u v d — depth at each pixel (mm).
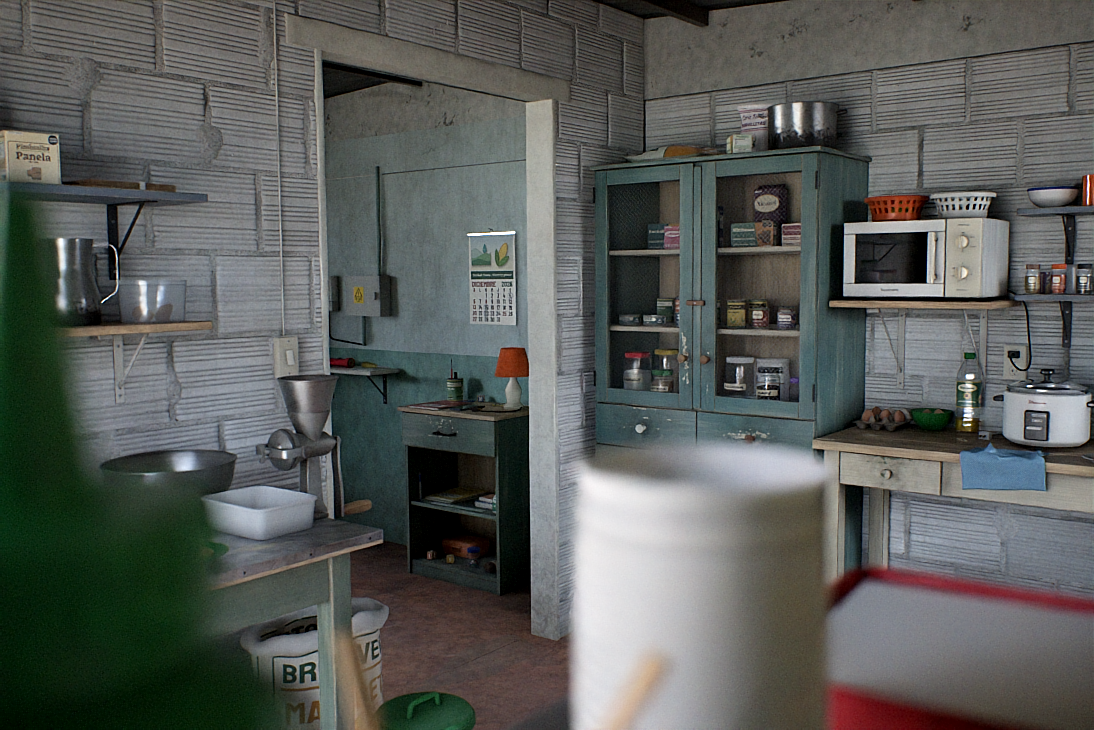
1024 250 3380
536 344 3874
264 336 2805
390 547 5293
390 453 5353
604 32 4003
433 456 4906
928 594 401
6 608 98
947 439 3302
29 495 110
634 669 230
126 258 2477
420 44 3226
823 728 240
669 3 3797
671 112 4164
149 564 107
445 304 5030
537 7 3664
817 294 3377
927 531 3642
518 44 3589
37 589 99
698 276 3627
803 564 228
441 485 4959
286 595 2090
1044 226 3332
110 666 103
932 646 345
